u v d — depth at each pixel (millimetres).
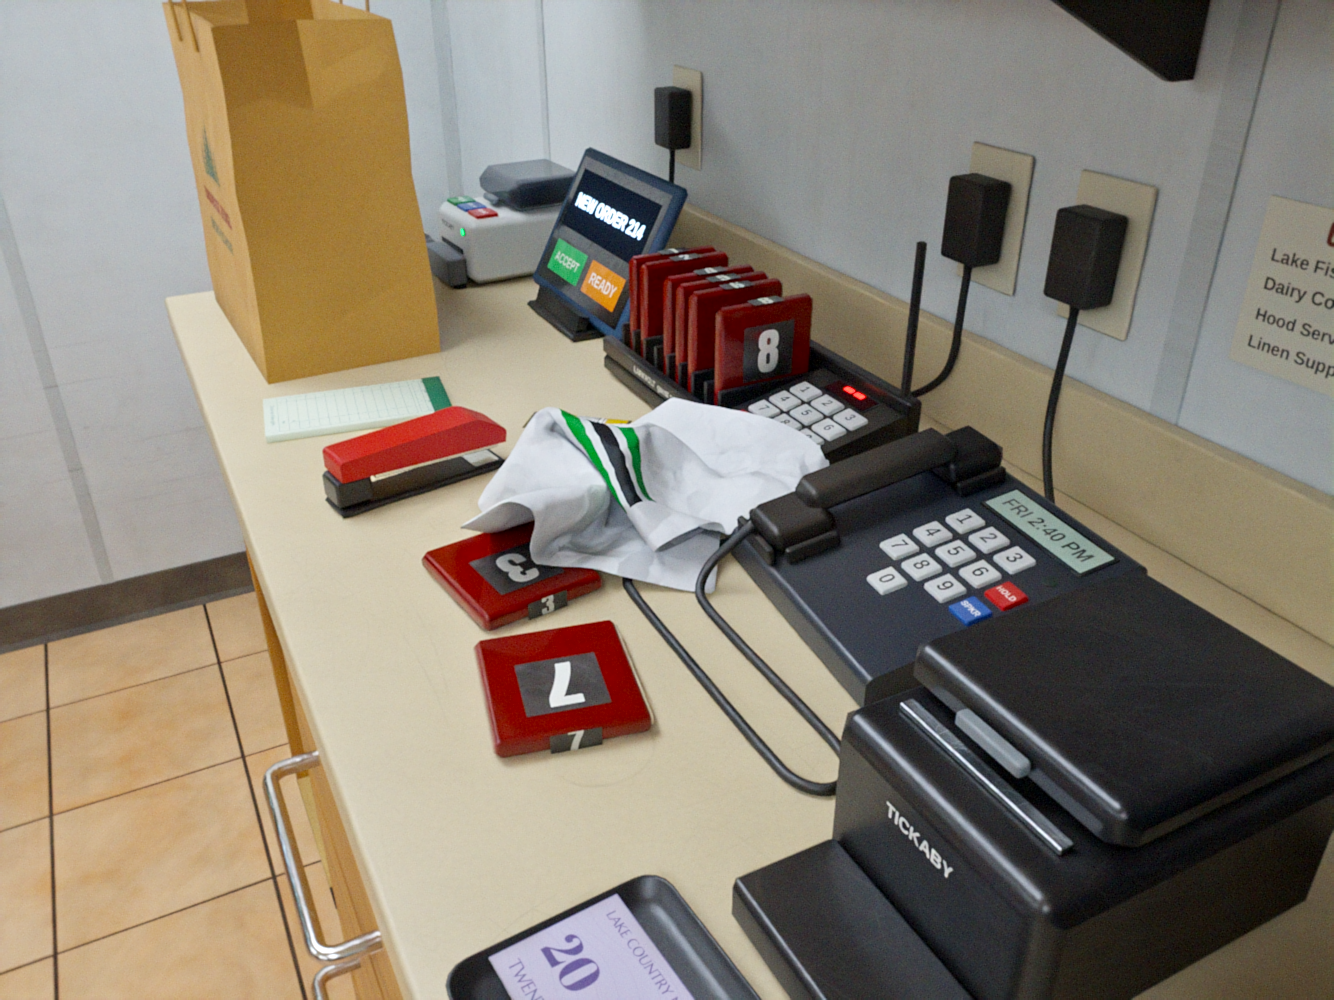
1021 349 925
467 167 2170
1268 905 492
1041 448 898
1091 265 791
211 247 1248
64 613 2234
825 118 1096
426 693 670
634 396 1067
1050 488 852
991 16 873
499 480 836
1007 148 889
